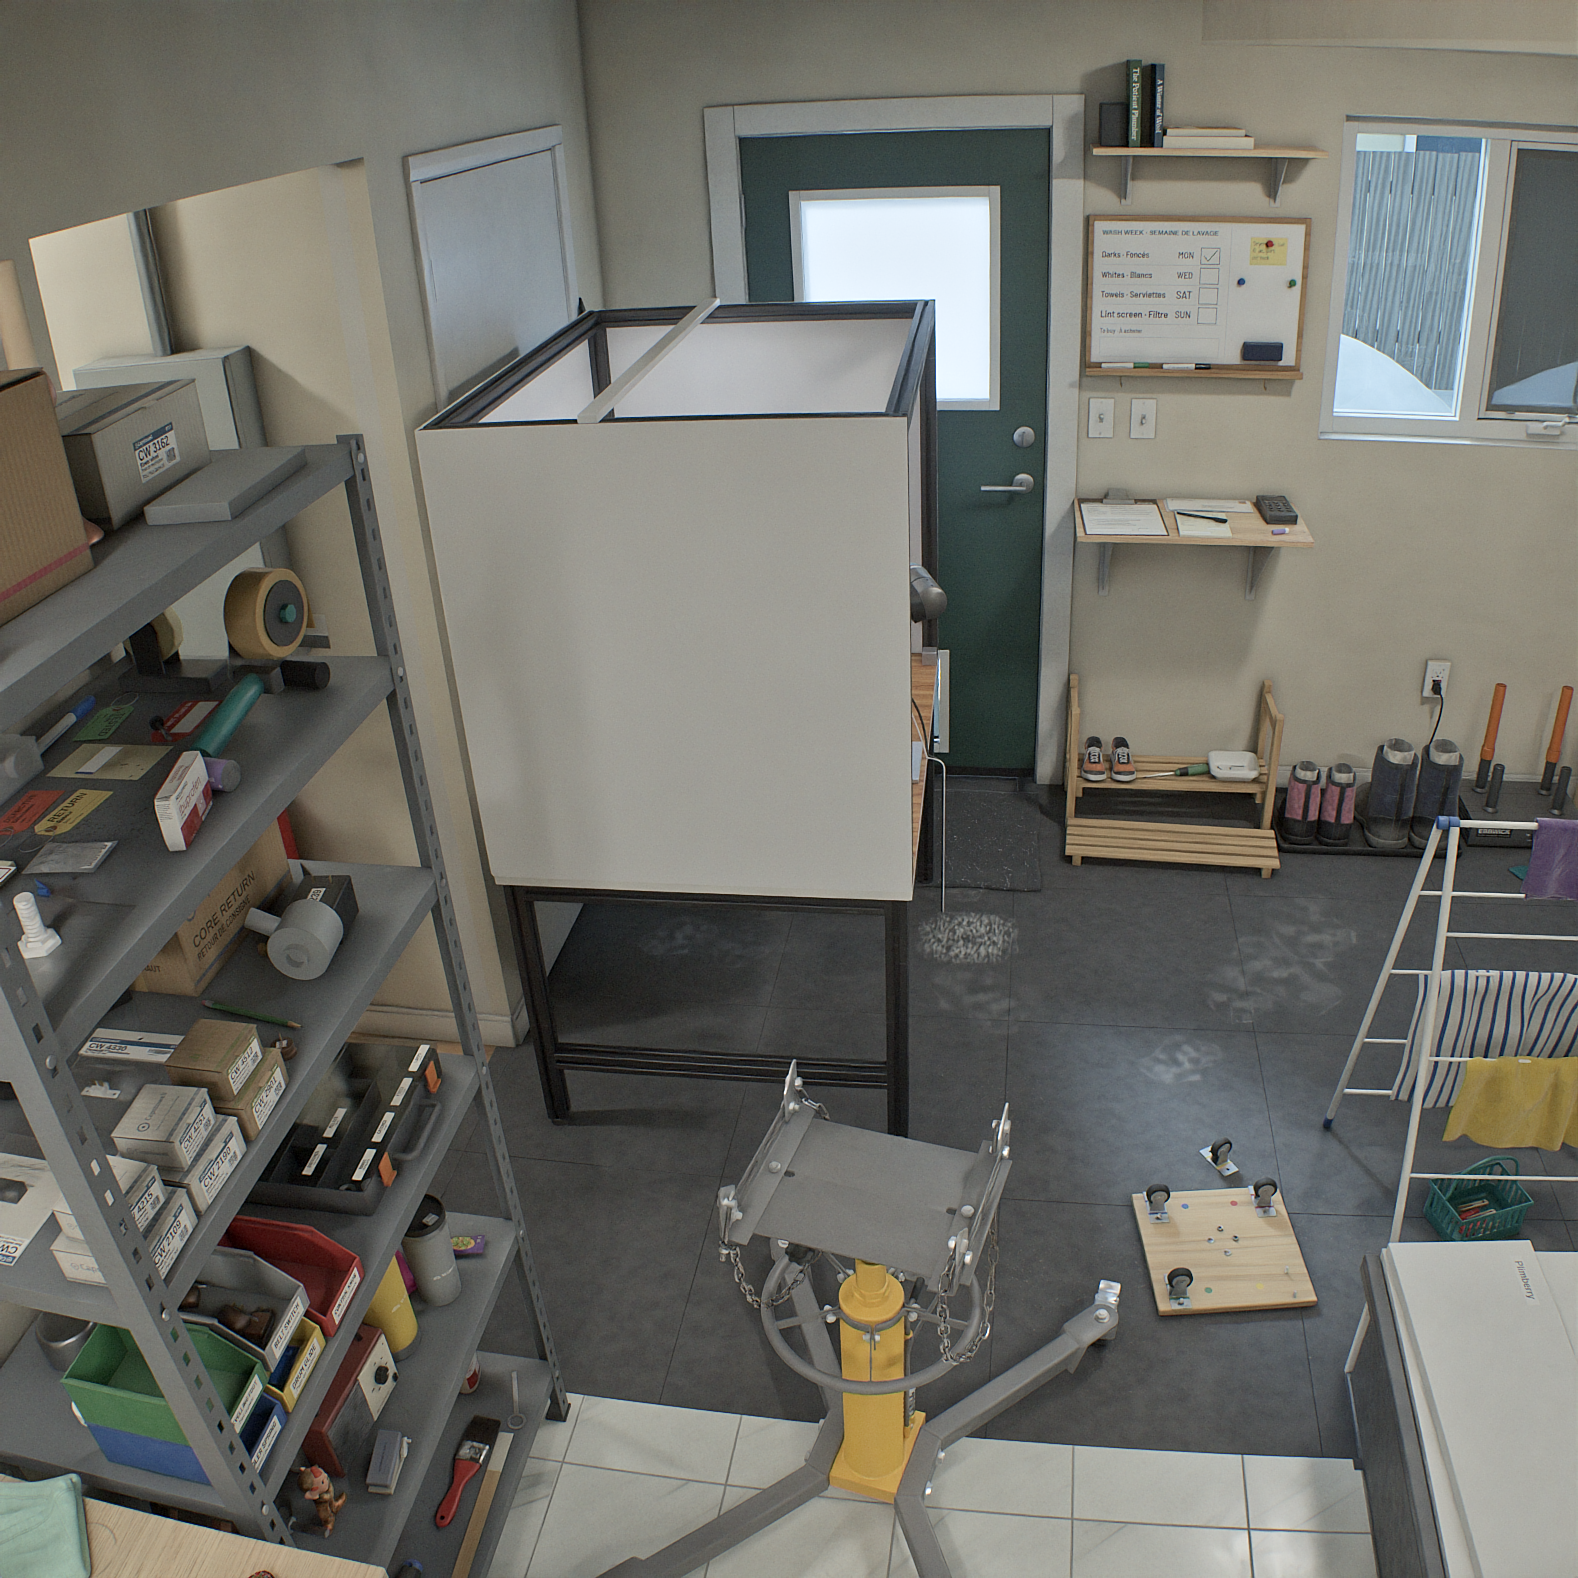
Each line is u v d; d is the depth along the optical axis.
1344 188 3.469
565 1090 3.150
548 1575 2.174
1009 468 3.963
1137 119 3.275
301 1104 1.502
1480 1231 2.670
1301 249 3.496
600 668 2.538
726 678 2.509
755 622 2.445
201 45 1.868
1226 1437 2.329
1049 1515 2.226
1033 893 3.900
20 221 1.537
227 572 2.780
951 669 4.312
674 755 2.606
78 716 1.611
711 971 3.668
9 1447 1.438
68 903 1.250
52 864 1.300
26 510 1.152
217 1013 1.616
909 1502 2.168
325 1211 1.774
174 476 1.465
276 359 2.638
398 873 1.877
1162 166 3.470
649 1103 3.225
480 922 3.263
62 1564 1.249
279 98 2.101
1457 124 3.327
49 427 1.171
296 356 2.629
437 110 2.705
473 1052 2.008
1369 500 3.812
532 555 2.444
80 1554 1.266
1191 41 3.298
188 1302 1.509
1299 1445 2.297
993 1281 2.037
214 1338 1.417
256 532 1.372
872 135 3.562
